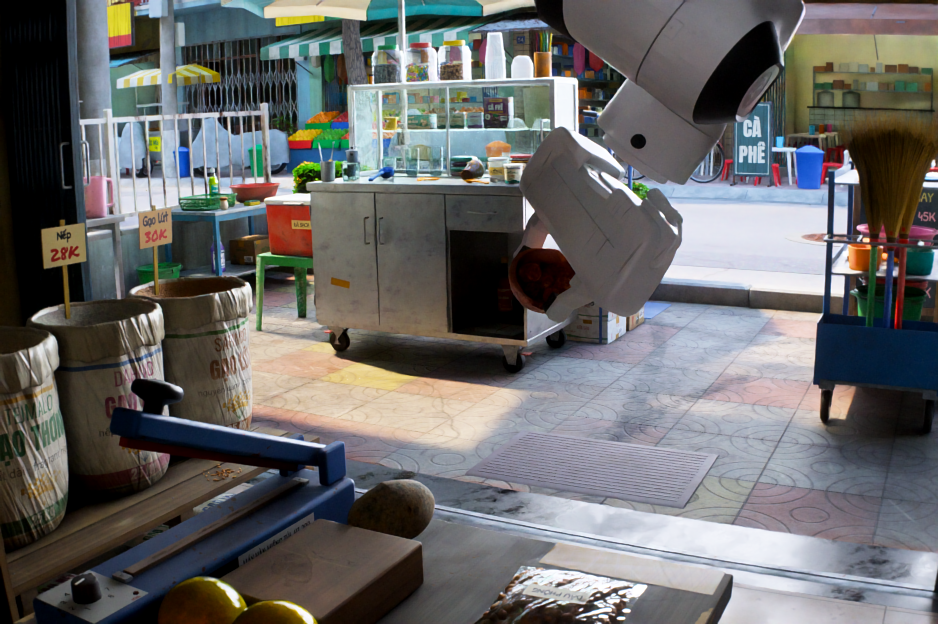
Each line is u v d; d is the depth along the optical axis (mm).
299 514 823
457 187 4082
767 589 2205
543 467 3062
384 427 3504
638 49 610
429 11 6860
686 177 729
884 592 2137
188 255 6320
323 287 4534
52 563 1762
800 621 2044
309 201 4844
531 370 4231
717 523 2597
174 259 6204
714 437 3298
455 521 2676
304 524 829
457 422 3547
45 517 1862
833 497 2725
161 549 741
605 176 759
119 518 1990
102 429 2025
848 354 3243
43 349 1817
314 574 728
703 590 765
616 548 2470
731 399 3724
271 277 6784
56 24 3129
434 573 814
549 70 4270
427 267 4237
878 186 3089
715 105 607
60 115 3196
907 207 3162
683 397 3774
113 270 5729
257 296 5080
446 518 2697
